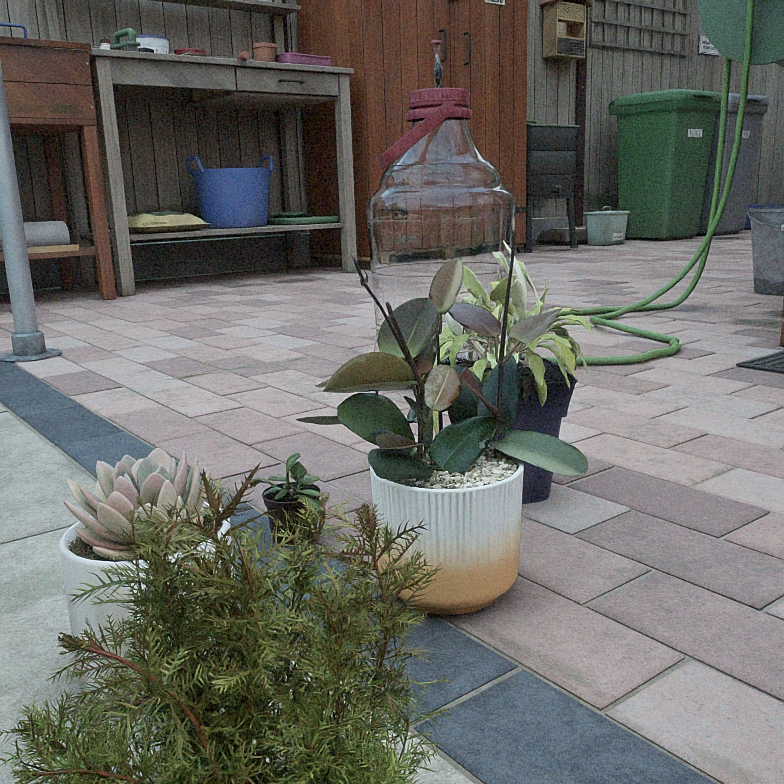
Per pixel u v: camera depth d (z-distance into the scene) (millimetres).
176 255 3696
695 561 756
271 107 3663
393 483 641
